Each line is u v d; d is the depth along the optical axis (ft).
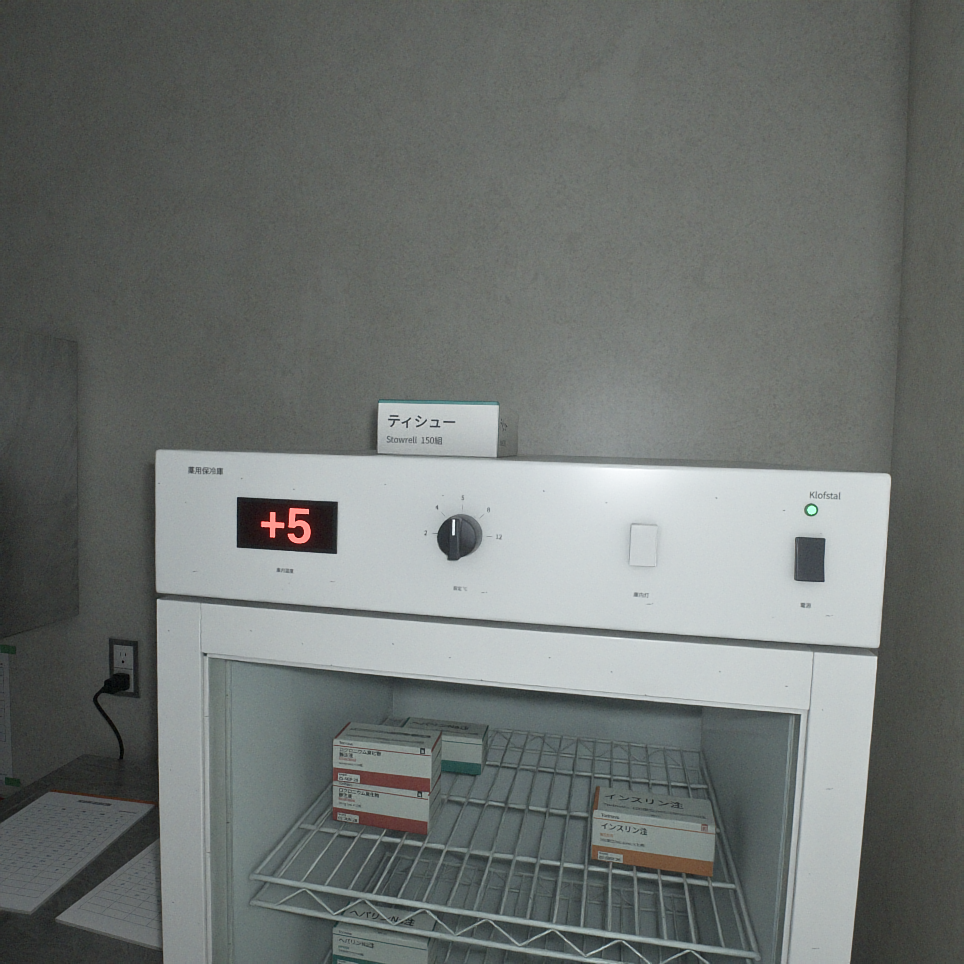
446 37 3.847
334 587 1.865
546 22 3.735
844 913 1.649
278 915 2.491
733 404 3.655
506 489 1.758
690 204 3.641
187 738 1.981
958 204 2.862
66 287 4.417
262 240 4.130
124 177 4.293
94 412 4.423
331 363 4.085
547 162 3.776
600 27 3.680
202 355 4.248
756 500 1.640
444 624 1.811
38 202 4.428
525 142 3.793
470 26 3.817
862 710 1.618
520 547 1.759
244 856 2.238
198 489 1.930
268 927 2.416
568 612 1.744
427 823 2.537
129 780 4.136
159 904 2.995
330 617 1.872
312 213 4.058
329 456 1.850
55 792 3.911
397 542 1.823
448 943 3.799
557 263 3.795
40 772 4.668
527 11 3.751
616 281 3.739
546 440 3.860
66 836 3.478
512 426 2.524
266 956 2.406
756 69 3.538
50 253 4.429
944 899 2.716
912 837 3.045
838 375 3.544
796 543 1.614
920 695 3.056
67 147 4.364
